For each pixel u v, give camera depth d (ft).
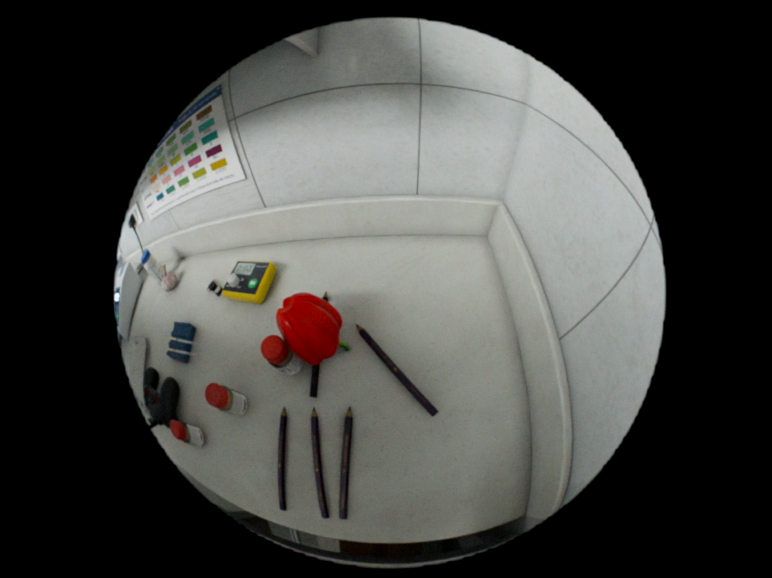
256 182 1.221
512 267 1.215
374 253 1.507
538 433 0.809
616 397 0.417
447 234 1.576
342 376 1.096
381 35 0.527
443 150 1.119
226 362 1.117
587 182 0.567
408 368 1.111
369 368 1.116
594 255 0.611
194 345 1.164
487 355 1.126
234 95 0.673
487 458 0.842
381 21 0.411
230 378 1.067
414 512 0.713
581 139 0.501
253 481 0.753
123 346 1.044
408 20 0.396
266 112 0.846
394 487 0.796
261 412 0.979
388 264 1.455
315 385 1.043
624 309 0.454
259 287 1.277
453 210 1.401
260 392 1.037
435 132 1.029
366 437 0.935
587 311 0.665
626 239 0.421
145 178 0.780
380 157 1.165
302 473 0.821
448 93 0.828
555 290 0.891
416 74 0.748
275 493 0.734
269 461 0.837
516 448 0.848
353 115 0.945
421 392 1.045
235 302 1.338
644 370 0.293
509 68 0.605
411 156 1.160
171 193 1.073
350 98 0.861
